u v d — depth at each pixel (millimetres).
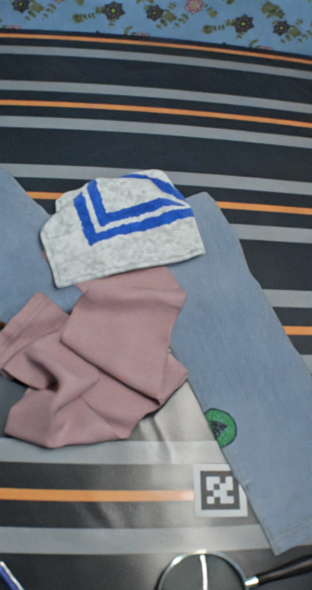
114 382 608
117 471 559
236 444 587
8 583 478
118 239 680
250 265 723
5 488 534
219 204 775
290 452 589
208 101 901
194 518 541
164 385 591
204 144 840
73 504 535
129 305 641
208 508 548
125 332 626
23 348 595
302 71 992
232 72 957
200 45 994
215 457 579
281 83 960
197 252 682
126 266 656
